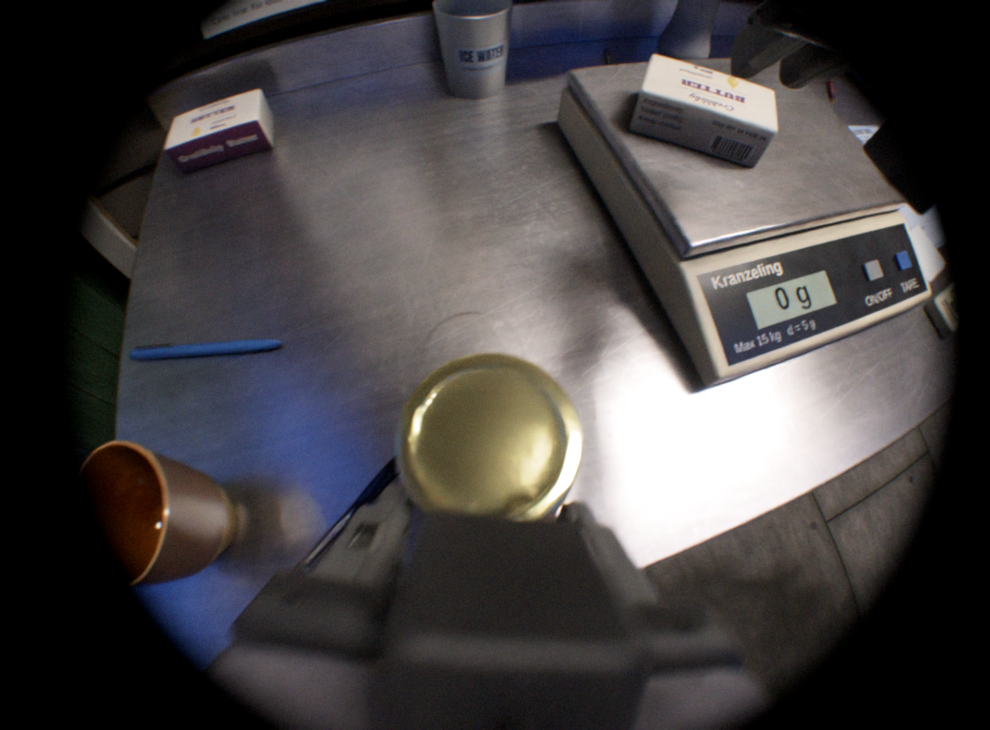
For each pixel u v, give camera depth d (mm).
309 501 255
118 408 276
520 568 55
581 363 302
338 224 355
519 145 406
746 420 285
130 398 280
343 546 106
